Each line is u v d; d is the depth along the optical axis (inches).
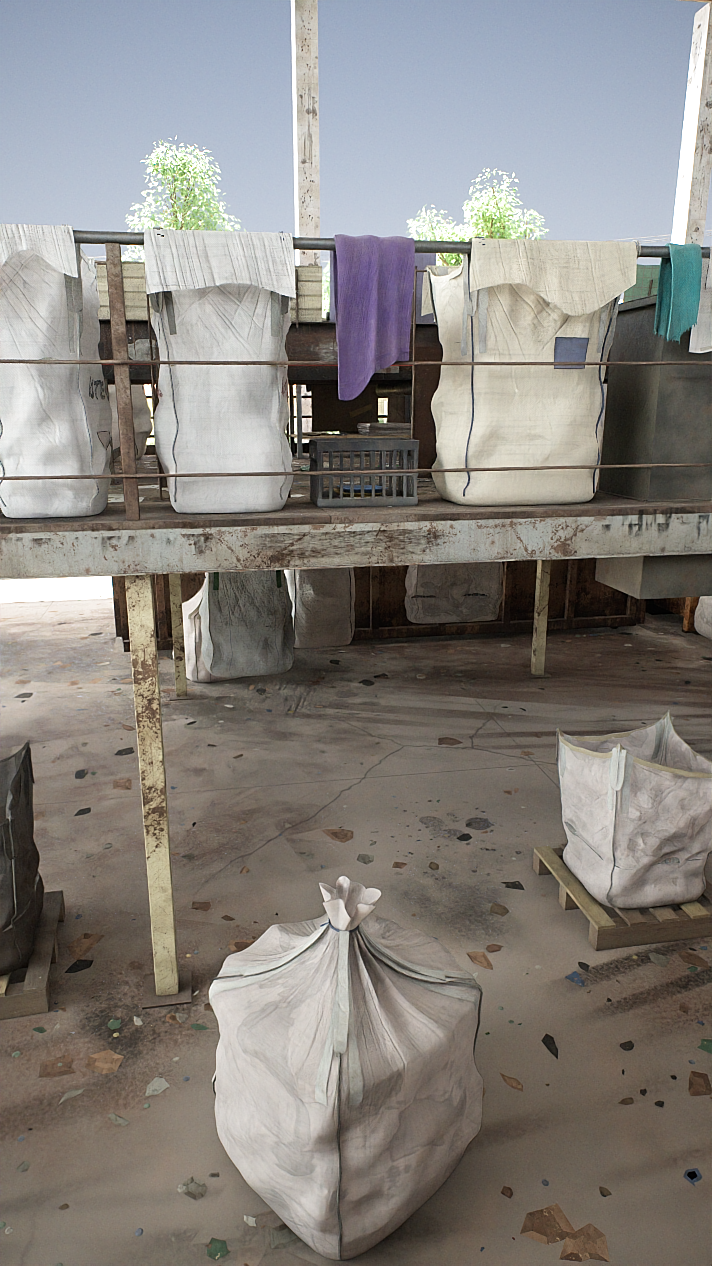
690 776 157.59
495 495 138.59
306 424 568.23
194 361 120.42
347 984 105.57
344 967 106.76
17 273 117.23
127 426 121.74
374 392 287.61
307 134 521.53
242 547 127.93
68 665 340.72
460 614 320.33
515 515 134.06
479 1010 112.99
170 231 115.86
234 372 125.72
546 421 135.70
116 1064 134.52
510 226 1335.22
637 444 147.58
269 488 131.00
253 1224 108.42
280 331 126.25
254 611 264.81
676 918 162.95
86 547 123.99
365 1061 99.00
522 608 377.85
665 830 160.05
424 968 113.47
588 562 377.30
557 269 125.67
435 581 315.51
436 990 110.62
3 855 139.37
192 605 320.07
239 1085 106.59
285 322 130.66
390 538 131.52
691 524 139.68
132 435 122.19
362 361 123.93
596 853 166.97
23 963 149.37
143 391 258.80
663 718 182.30
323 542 129.86
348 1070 97.30
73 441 124.48
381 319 122.70
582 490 141.13
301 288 174.93
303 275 174.07
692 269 128.79
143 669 132.82
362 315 122.22
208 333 124.29
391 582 364.01
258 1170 105.67
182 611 317.55
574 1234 107.02
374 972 108.50
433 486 175.12
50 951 153.80
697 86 557.57
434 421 156.00
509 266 124.52
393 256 120.91
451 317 137.31
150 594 129.82
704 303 133.73
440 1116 104.29
